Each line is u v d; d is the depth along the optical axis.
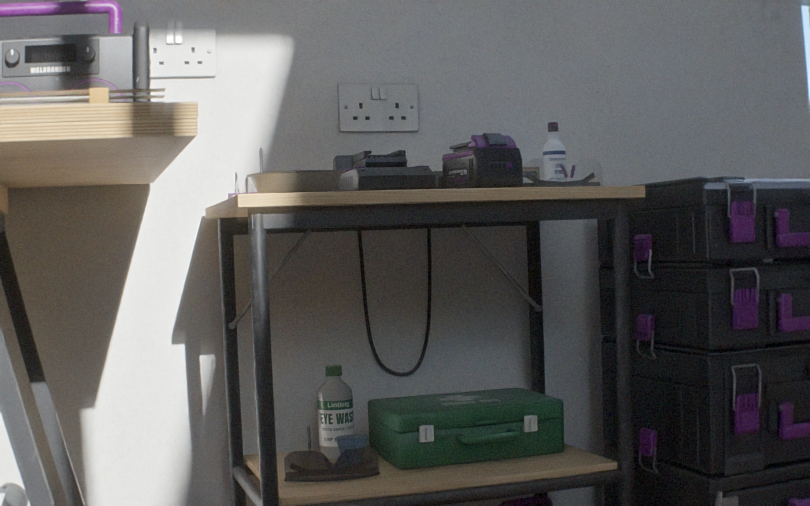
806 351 1.672
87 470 1.794
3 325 1.756
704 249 1.619
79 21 1.793
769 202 1.645
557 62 2.046
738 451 1.628
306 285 1.906
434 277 1.974
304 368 1.905
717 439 1.616
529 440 1.727
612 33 2.081
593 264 2.065
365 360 1.936
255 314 1.483
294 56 1.901
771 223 1.637
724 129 2.153
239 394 1.812
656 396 1.774
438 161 1.977
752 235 1.618
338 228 1.859
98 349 1.802
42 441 1.773
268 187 1.536
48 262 1.778
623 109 2.086
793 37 2.208
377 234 1.943
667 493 1.743
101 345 1.804
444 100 1.981
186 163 1.847
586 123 2.063
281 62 1.895
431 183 1.682
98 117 1.091
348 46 1.929
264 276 1.484
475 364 1.996
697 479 1.653
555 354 2.042
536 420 1.719
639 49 2.098
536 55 2.034
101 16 1.804
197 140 1.852
